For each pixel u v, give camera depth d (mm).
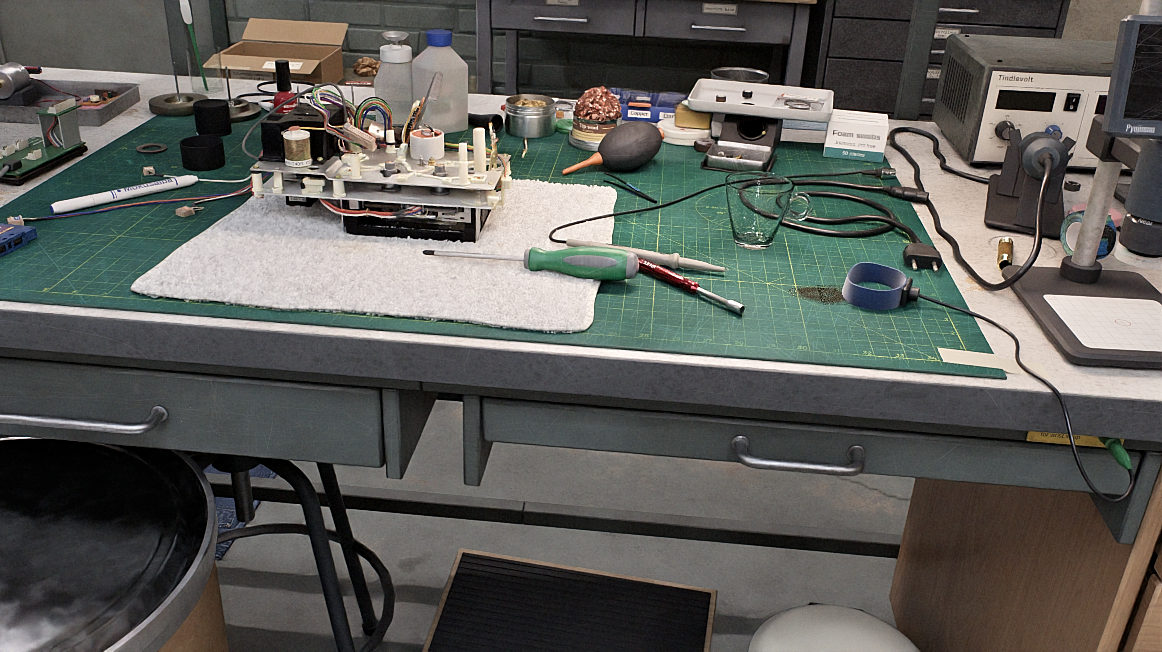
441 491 2077
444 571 1865
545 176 1190
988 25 2448
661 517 1766
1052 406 797
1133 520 876
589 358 818
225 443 933
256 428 922
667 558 1919
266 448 931
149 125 1310
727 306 889
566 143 1306
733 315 885
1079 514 1015
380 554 1900
